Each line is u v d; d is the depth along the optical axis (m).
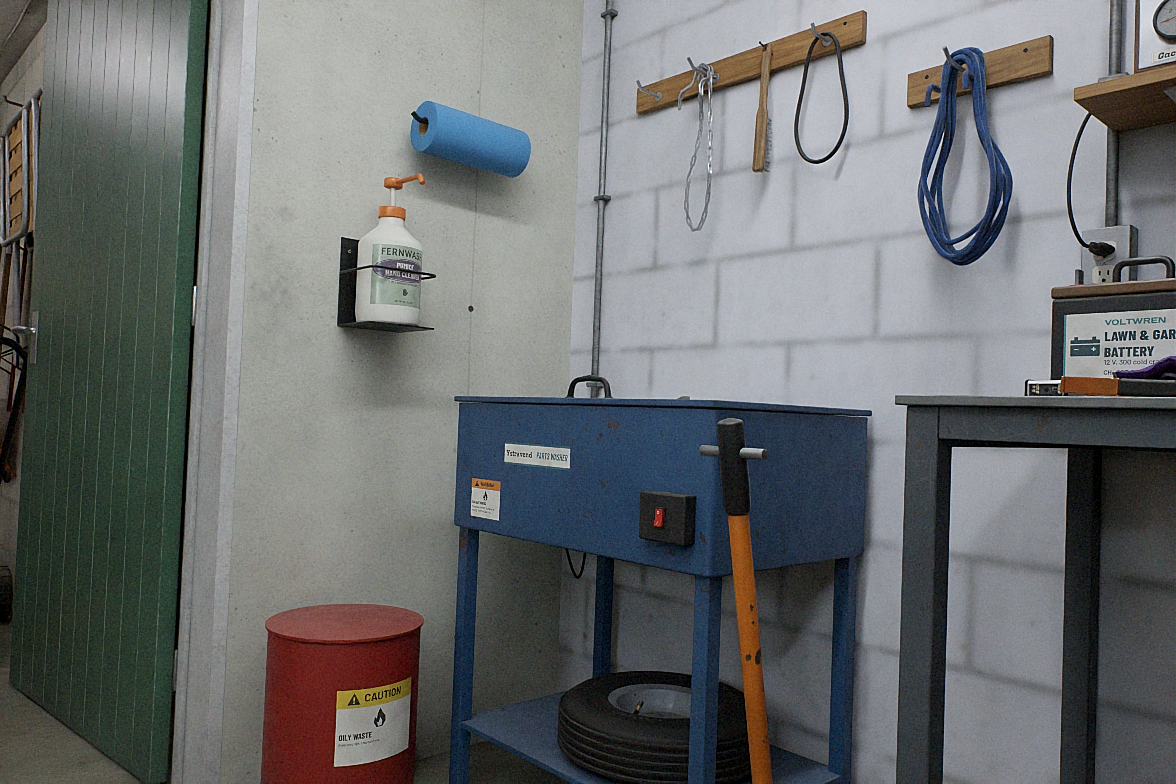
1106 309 1.107
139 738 1.909
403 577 2.059
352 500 1.969
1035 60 1.518
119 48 2.172
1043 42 1.509
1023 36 1.553
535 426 1.705
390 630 1.687
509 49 2.263
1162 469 1.366
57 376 2.357
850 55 1.809
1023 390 1.525
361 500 1.984
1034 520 1.501
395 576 2.045
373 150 1.999
